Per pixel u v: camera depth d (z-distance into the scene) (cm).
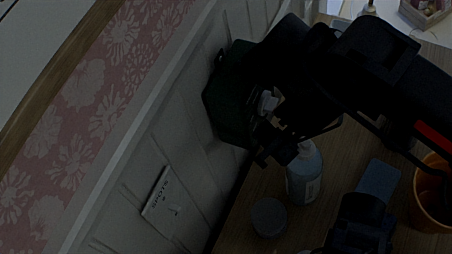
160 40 40.9
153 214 48.1
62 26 26.5
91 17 28.1
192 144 56.0
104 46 33.1
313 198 71.0
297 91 41.7
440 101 30.0
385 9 130.6
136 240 48.7
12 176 27.5
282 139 49.0
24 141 25.6
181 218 60.5
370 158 75.8
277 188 76.2
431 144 32.3
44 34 25.2
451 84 30.5
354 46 32.4
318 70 37.9
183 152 54.0
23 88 25.0
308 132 48.0
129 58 37.0
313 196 70.0
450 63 83.2
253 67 47.4
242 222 74.0
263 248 70.9
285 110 49.0
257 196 76.0
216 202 74.2
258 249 71.0
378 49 32.3
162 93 40.7
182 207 56.1
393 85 30.4
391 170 71.1
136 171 43.9
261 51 41.1
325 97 37.6
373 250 38.2
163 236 56.2
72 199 34.9
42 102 26.2
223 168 71.9
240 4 56.5
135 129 38.1
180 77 45.2
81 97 32.4
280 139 48.9
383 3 132.2
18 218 29.1
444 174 32.2
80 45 28.0
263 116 61.3
